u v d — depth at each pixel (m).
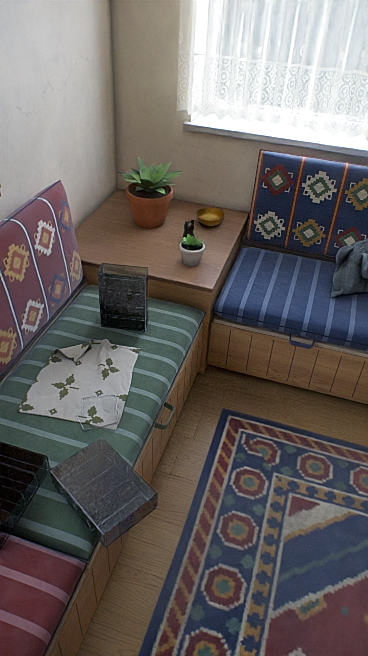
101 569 1.493
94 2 2.126
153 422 1.691
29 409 1.646
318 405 2.286
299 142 2.334
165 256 2.269
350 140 2.354
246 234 2.564
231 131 2.399
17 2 1.664
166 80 2.380
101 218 2.519
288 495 1.919
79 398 1.694
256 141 2.421
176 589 1.634
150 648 1.499
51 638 1.180
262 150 2.331
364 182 2.225
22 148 1.873
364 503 1.905
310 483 1.963
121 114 2.545
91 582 1.420
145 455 1.707
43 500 1.405
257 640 1.529
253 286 2.253
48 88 1.946
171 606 1.593
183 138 2.521
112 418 1.633
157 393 1.744
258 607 1.602
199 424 2.171
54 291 1.944
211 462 2.018
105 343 1.885
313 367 2.205
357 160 2.333
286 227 2.428
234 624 1.561
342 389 2.229
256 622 1.568
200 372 2.407
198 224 2.515
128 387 1.741
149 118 2.513
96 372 1.785
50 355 1.850
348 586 1.665
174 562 1.702
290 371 2.259
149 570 1.682
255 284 2.266
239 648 1.510
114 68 2.421
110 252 2.275
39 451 1.525
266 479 1.968
